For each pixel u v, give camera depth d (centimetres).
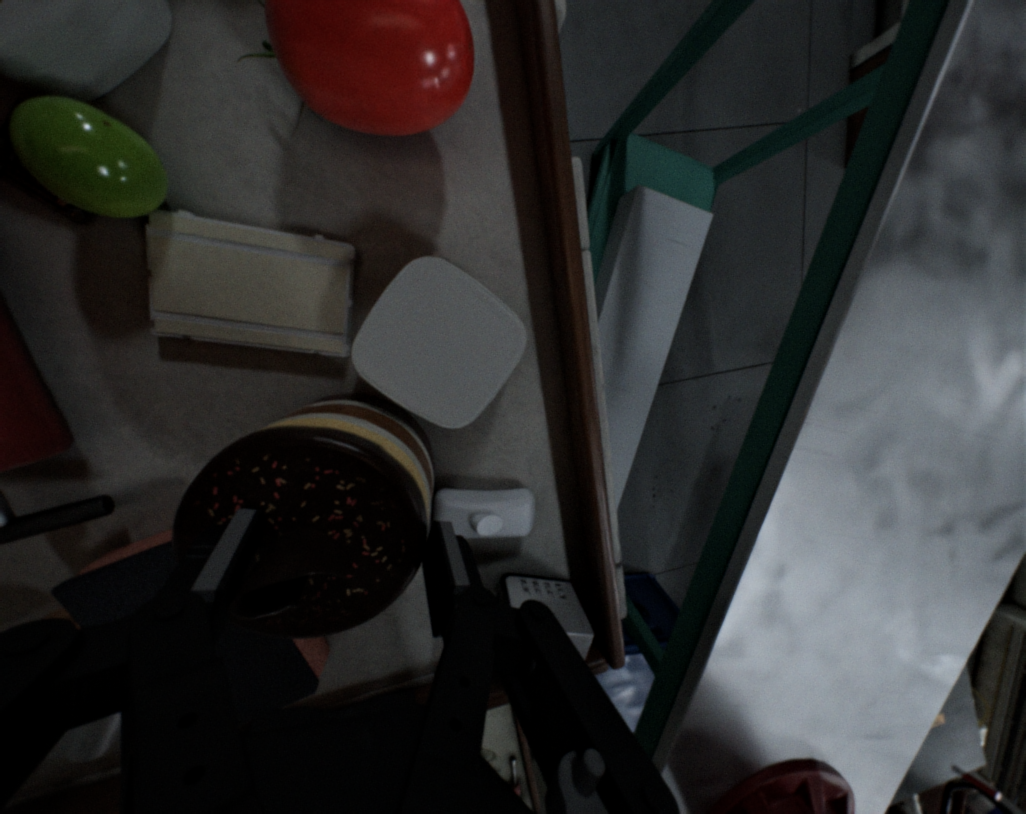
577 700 9.1
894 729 40.2
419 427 19.7
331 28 11.8
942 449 32.3
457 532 20.2
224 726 6.1
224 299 16.6
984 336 30.4
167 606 8.0
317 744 6.8
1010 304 30.2
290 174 16.7
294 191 16.9
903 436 31.1
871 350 28.5
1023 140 27.0
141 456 18.0
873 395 29.5
